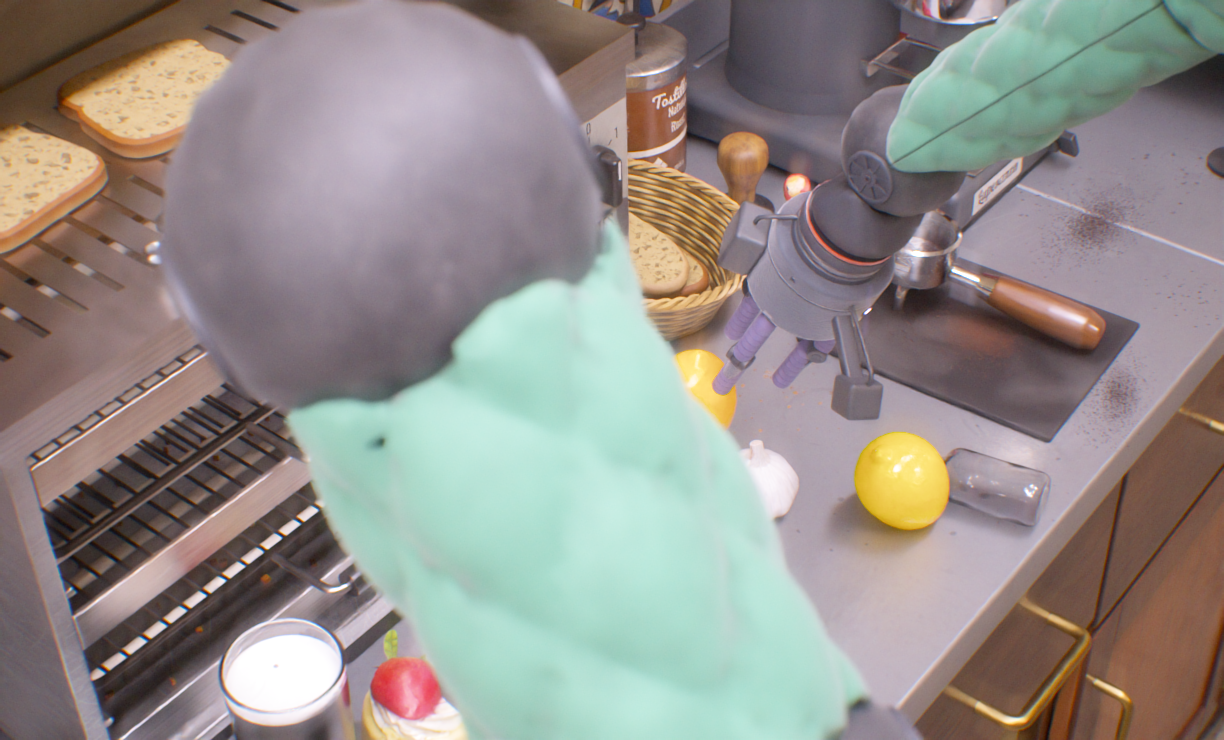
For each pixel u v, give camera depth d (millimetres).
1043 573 1333
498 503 391
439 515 394
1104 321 1454
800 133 1600
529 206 390
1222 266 1519
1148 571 1600
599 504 398
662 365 411
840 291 1135
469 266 383
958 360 1419
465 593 405
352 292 379
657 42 1570
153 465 1302
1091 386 1393
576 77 1157
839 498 1309
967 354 1424
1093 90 925
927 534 1278
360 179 376
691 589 403
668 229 1543
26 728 1093
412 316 383
